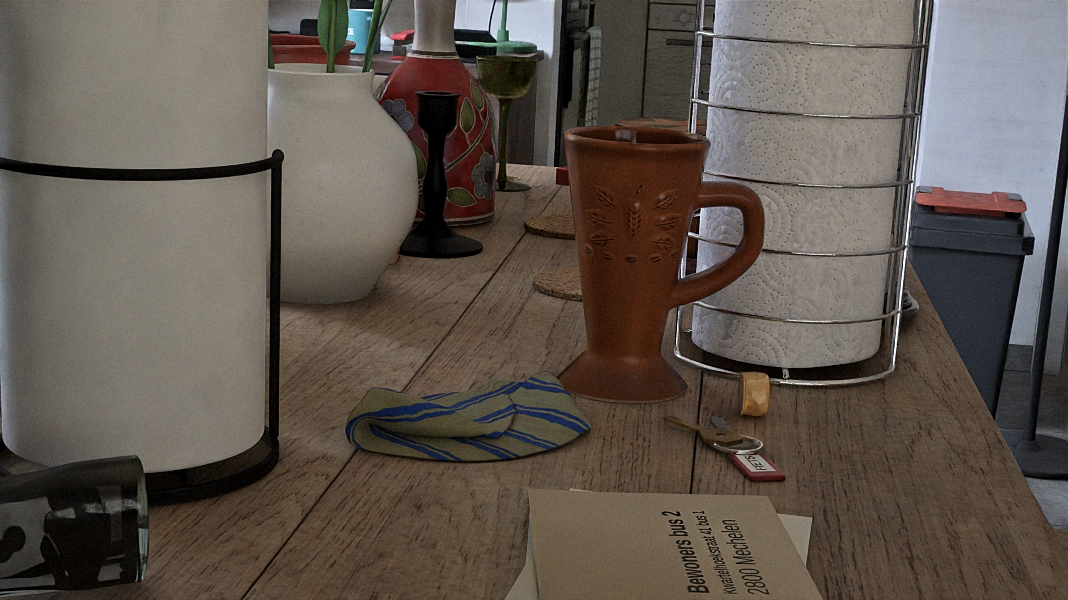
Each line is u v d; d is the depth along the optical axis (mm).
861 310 961
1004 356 3394
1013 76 3804
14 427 712
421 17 1402
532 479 758
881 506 745
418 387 902
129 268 677
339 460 771
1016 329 3937
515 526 696
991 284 3351
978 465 813
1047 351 3924
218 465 755
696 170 877
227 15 677
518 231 1401
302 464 763
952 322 3395
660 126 1255
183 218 681
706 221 978
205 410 708
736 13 934
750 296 953
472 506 718
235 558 645
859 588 647
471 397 869
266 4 711
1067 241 3859
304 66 1126
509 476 760
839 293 948
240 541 663
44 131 667
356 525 688
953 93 3830
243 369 724
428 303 1110
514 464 778
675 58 6011
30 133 670
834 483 774
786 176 930
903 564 675
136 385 689
